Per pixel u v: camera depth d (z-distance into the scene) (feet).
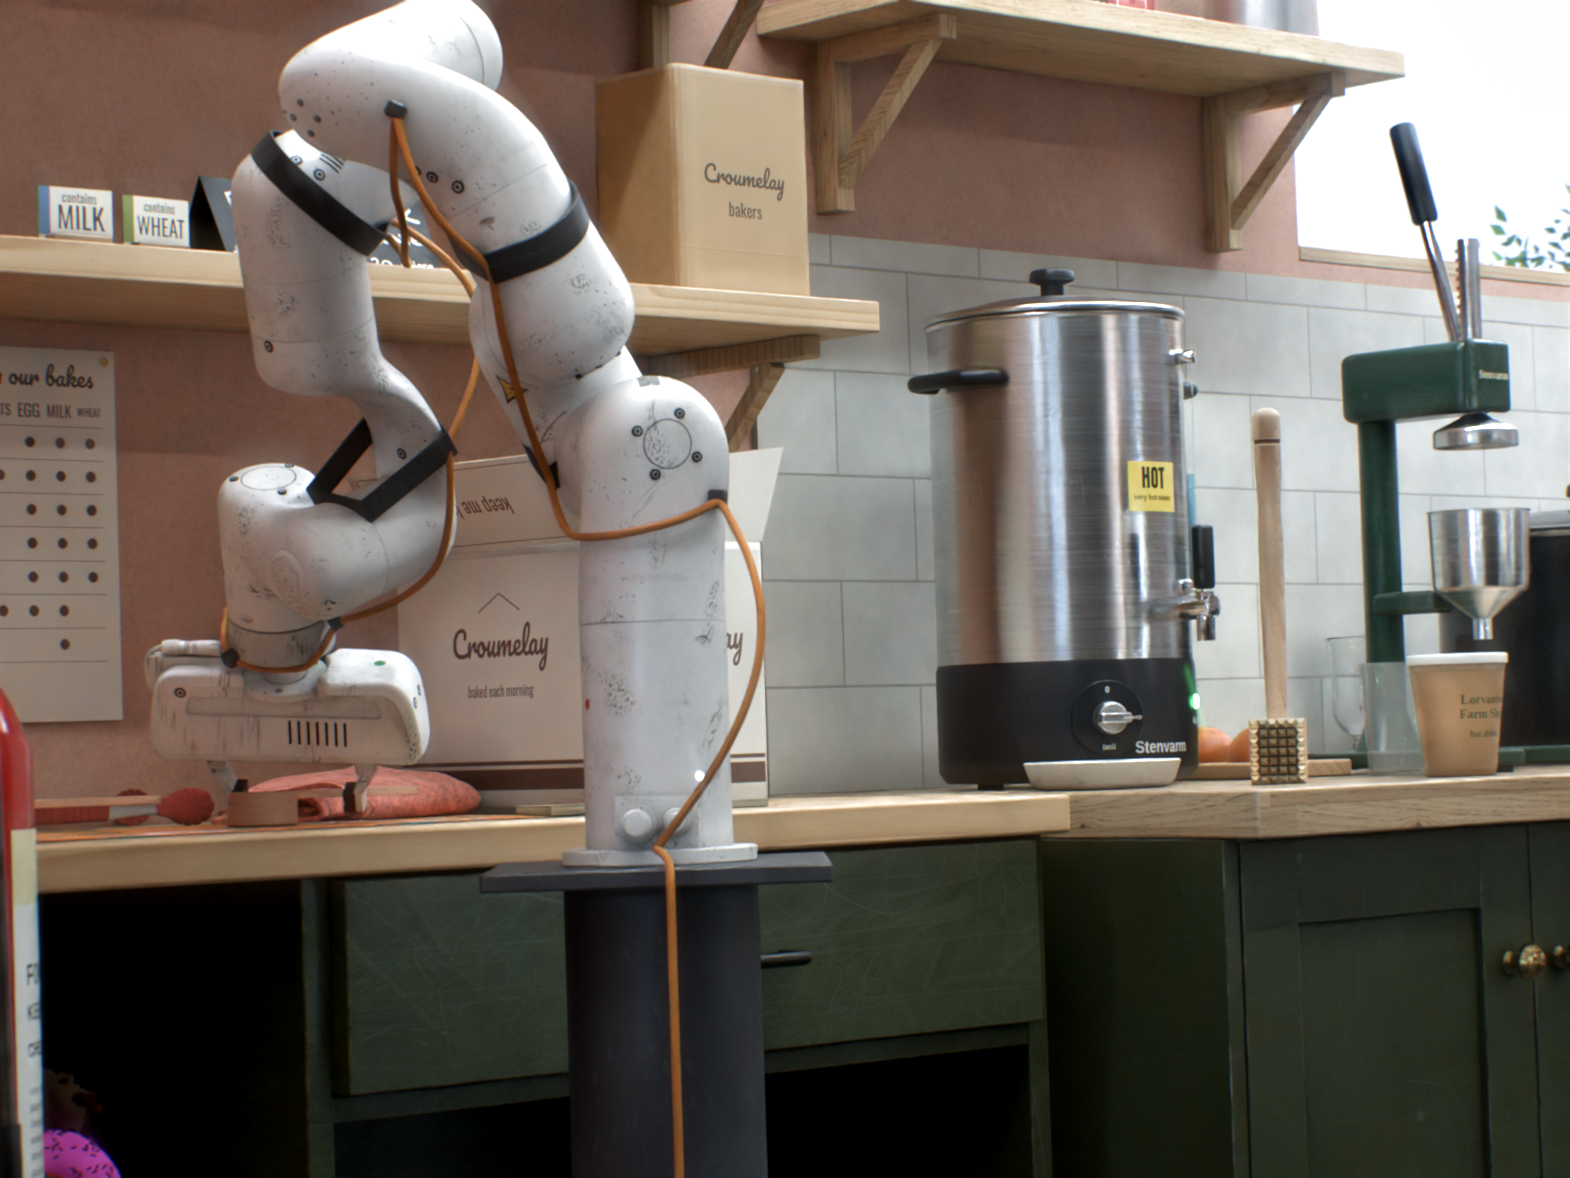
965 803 9.732
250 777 9.981
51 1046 9.210
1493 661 10.766
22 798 6.463
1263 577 10.531
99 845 7.962
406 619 9.821
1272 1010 9.954
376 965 8.458
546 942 8.793
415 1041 8.521
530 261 7.652
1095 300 10.881
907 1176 10.314
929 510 11.718
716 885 7.461
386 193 8.163
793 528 11.322
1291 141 12.451
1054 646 10.805
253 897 8.546
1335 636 13.038
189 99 9.957
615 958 7.624
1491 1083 10.579
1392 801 10.134
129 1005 8.942
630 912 7.614
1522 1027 10.690
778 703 11.244
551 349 7.707
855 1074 10.473
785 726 11.259
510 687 9.510
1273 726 10.411
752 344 10.637
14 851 6.426
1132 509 10.864
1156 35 11.606
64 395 9.628
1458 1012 10.536
